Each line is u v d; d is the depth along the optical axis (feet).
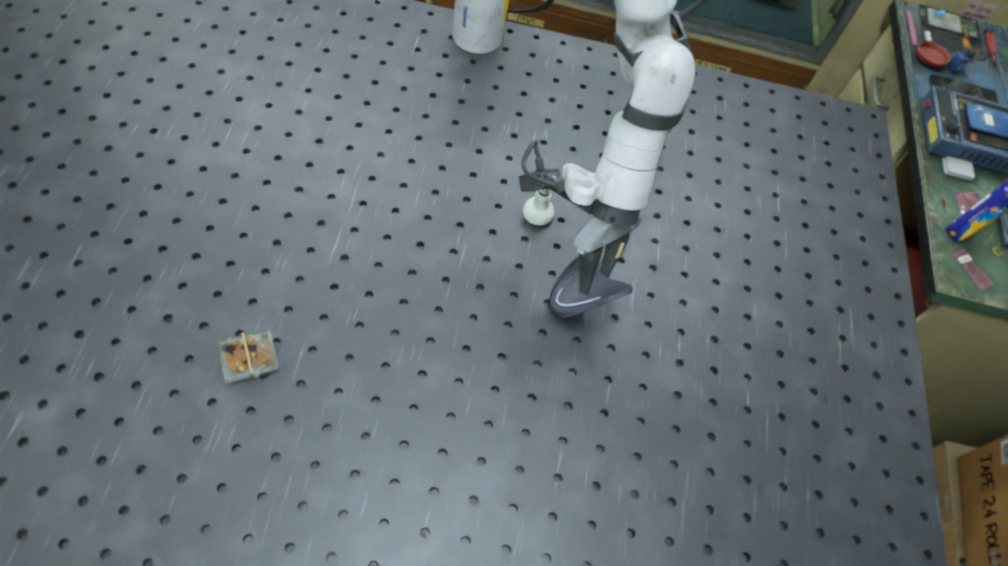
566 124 4.032
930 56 5.324
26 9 3.976
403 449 3.042
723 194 3.920
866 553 3.020
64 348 3.031
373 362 3.178
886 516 3.114
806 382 3.399
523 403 3.170
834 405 3.356
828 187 4.047
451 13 4.375
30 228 3.294
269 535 2.767
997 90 5.273
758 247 3.768
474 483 2.968
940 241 4.456
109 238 3.320
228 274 3.305
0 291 3.122
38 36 3.886
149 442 2.883
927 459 3.276
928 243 4.454
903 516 3.123
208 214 3.451
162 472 2.832
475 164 3.807
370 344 3.220
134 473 2.816
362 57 4.097
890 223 3.987
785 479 3.143
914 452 3.285
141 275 3.247
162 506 2.768
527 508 2.943
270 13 4.186
